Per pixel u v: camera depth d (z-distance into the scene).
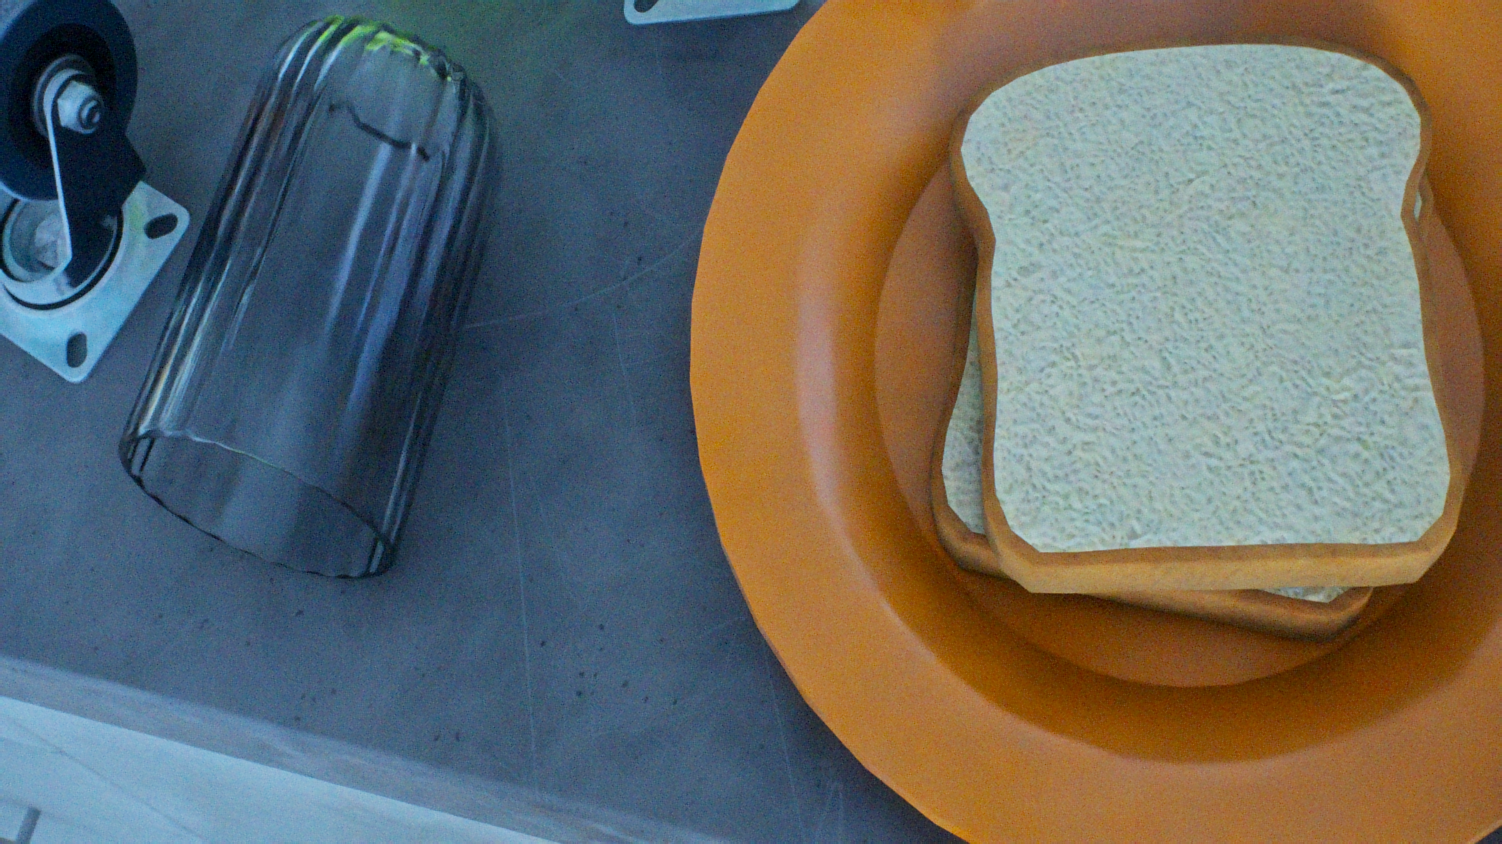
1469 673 0.320
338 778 0.398
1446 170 0.374
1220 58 0.368
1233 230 0.351
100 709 0.406
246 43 0.457
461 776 0.364
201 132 0.448
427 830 0.687
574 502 0.386
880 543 0.357
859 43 0.399
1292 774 0.318
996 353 0.347
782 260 0.381
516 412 0.398
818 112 0.394
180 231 0.433
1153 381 0.339
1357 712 0.324
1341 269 0.343
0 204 0.426
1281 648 0.341
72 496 0.409
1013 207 0.361
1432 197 0.361
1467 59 0.373
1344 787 0.315
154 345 0.423
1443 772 0.312
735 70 0.427
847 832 0.346
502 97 0.436
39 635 0.395
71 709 0.418
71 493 0.409
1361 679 0.330
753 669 0.363
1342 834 0.310
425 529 0.389
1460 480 0.321
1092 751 0.327
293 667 0.381
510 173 0.426
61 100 0.395
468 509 0.390
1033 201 0.361
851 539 0.354
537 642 0.374
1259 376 0.336
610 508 0.384
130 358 0.422
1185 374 0.339
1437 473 0.322
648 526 0.380
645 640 0.370
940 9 0.401
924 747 0.329
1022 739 0.329
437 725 0.370
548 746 0.363
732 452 0.361
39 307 0.426
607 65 0.434
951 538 0.349
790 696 0.359
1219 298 0.345
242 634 0.386
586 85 0.433
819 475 0.360
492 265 0.415
